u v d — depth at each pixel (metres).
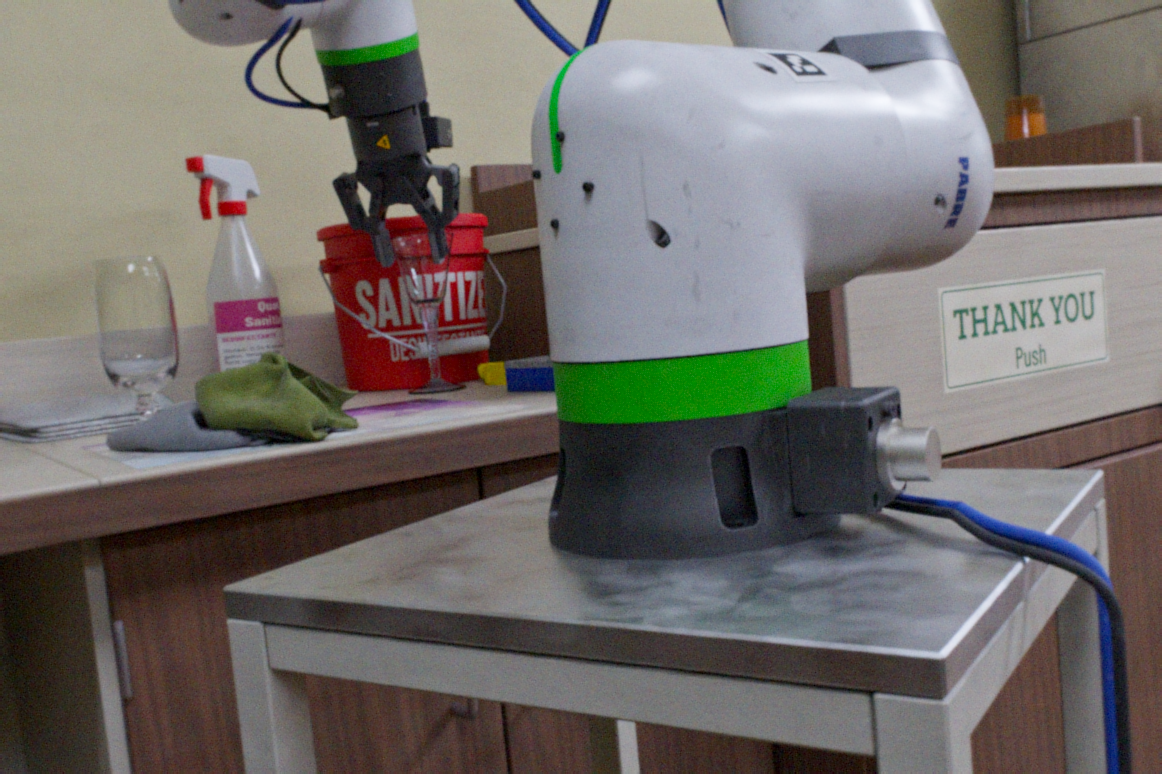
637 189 0.538
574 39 1.772
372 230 1.227
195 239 1.461
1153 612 1.399
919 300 1.182
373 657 0.525
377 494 0.939
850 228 0.604
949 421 1.212
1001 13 2.344
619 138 0.538
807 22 0.675
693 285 0.540
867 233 0.615
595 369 0.562
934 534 0.546
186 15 1.009
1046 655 1.281
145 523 0.805
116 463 0.874
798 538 0.555
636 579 0.514
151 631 0.842
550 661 0.471
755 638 0.418
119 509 0.795
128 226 1.416
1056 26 2.207
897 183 0.613
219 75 1.473
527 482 1.018
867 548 0.531
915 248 0.667
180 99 1.447
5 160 1.339
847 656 0.399
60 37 1.369
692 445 0.547
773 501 0.551
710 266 0.540
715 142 0.538
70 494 0.778
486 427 0.955
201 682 0.863
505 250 1.595
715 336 0.543
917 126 0.634
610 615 0.462
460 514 0.710
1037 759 1.276
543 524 0.655
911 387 1.178
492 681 0.489
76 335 1.360
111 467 0.851
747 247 0.546
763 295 0.552
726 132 0.541
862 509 0.537
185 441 0.891
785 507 0.553
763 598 0.466
